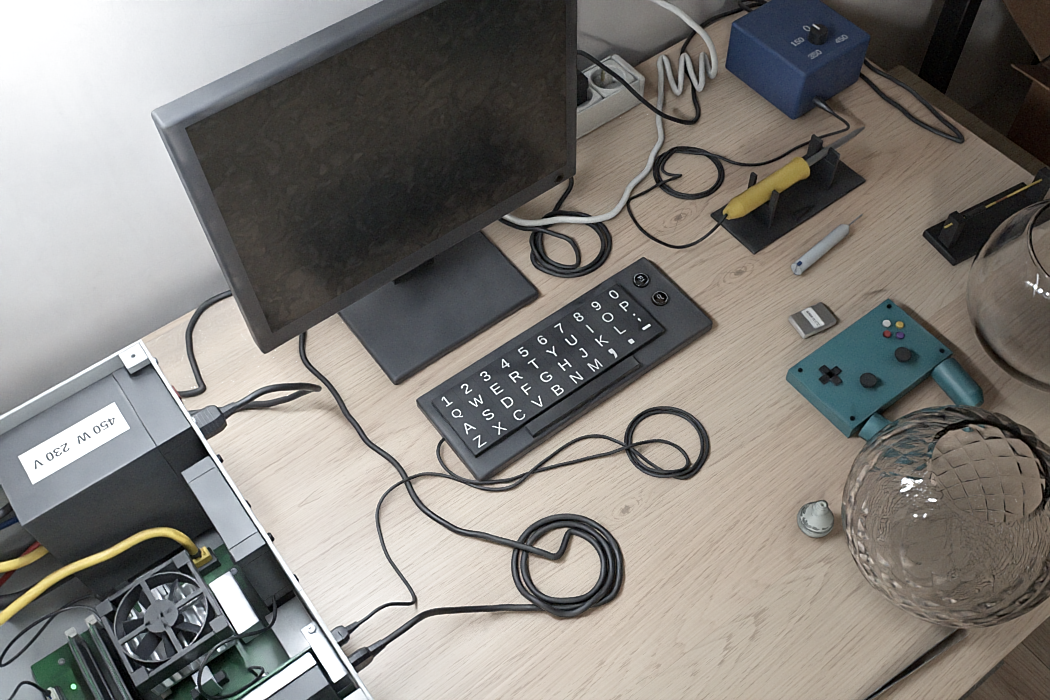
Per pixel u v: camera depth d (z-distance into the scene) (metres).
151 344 1.058
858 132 1.129
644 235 1.117
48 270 0.959
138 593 0.838
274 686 0.741
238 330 1.064
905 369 0.990
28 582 0.913
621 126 1.211
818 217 1.124
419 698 0.850
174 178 0.977
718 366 1.021
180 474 0.839
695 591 0.893
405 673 0.861
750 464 0.959
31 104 0.837
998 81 2.101
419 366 1.020
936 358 0.995
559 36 0.903
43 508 0.769
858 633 0.868
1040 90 1.621
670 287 1.060
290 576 0.717
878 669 0.851
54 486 0.779
